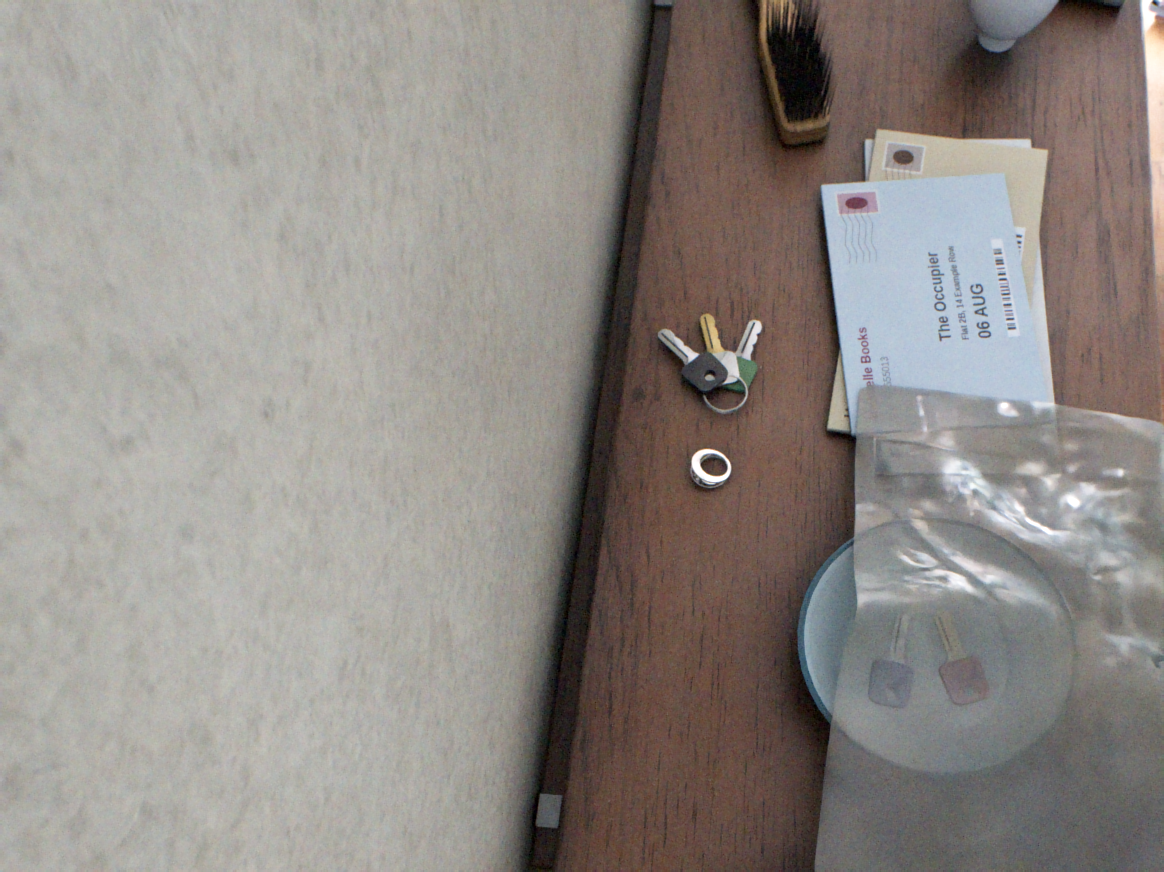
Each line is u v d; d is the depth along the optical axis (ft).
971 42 1.538
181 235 0.381
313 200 0.489
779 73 1.421
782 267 1.409
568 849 1.148
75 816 0.347
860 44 1.539
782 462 1.309
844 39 1.542
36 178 0.304
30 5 0.288
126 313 0.352
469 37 0.713
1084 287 1.394
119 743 0.368
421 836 0.769
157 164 0.363
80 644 0.342
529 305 0.970
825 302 1.390
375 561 0.615
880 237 1.391
